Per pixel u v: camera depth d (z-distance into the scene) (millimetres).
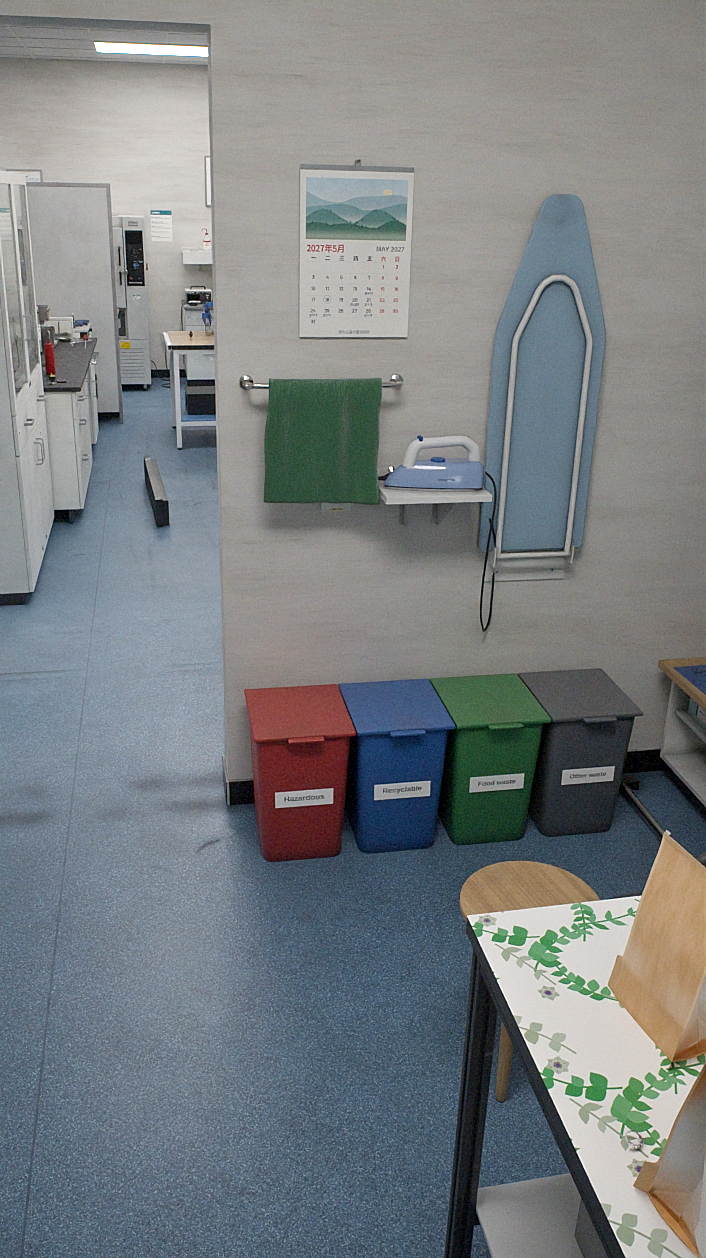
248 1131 2145
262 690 3093
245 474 2900
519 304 2804
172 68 9808
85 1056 2321
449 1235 1789
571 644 3314
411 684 3157
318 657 3165
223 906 2830
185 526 6050
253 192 2616
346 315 2770
